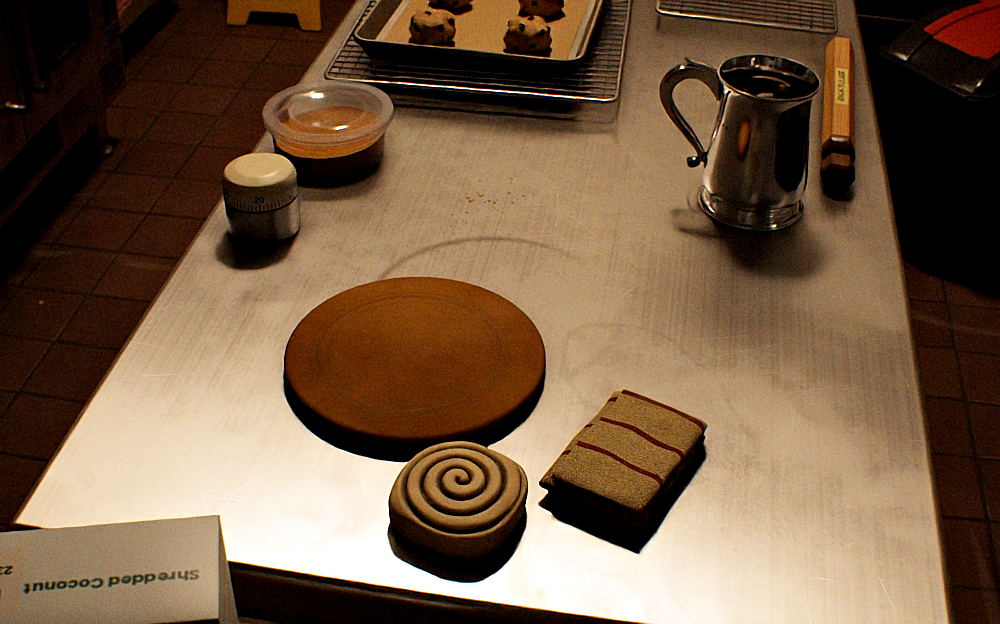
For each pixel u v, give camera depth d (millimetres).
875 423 867
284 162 1028
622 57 1295
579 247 1042
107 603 458
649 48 1364
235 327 946
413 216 1077
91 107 2745
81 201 2797
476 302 953
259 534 775
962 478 2108
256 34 3540
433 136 1192
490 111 1236
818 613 729
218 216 1073
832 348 936
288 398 881
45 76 2422
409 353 902
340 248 1035
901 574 753
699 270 1017
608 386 897
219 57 3415
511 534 779
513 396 865
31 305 2475
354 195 1103
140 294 2510
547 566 758
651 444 817
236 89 3255
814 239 1058
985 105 2319
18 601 457
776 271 1018
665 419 834
